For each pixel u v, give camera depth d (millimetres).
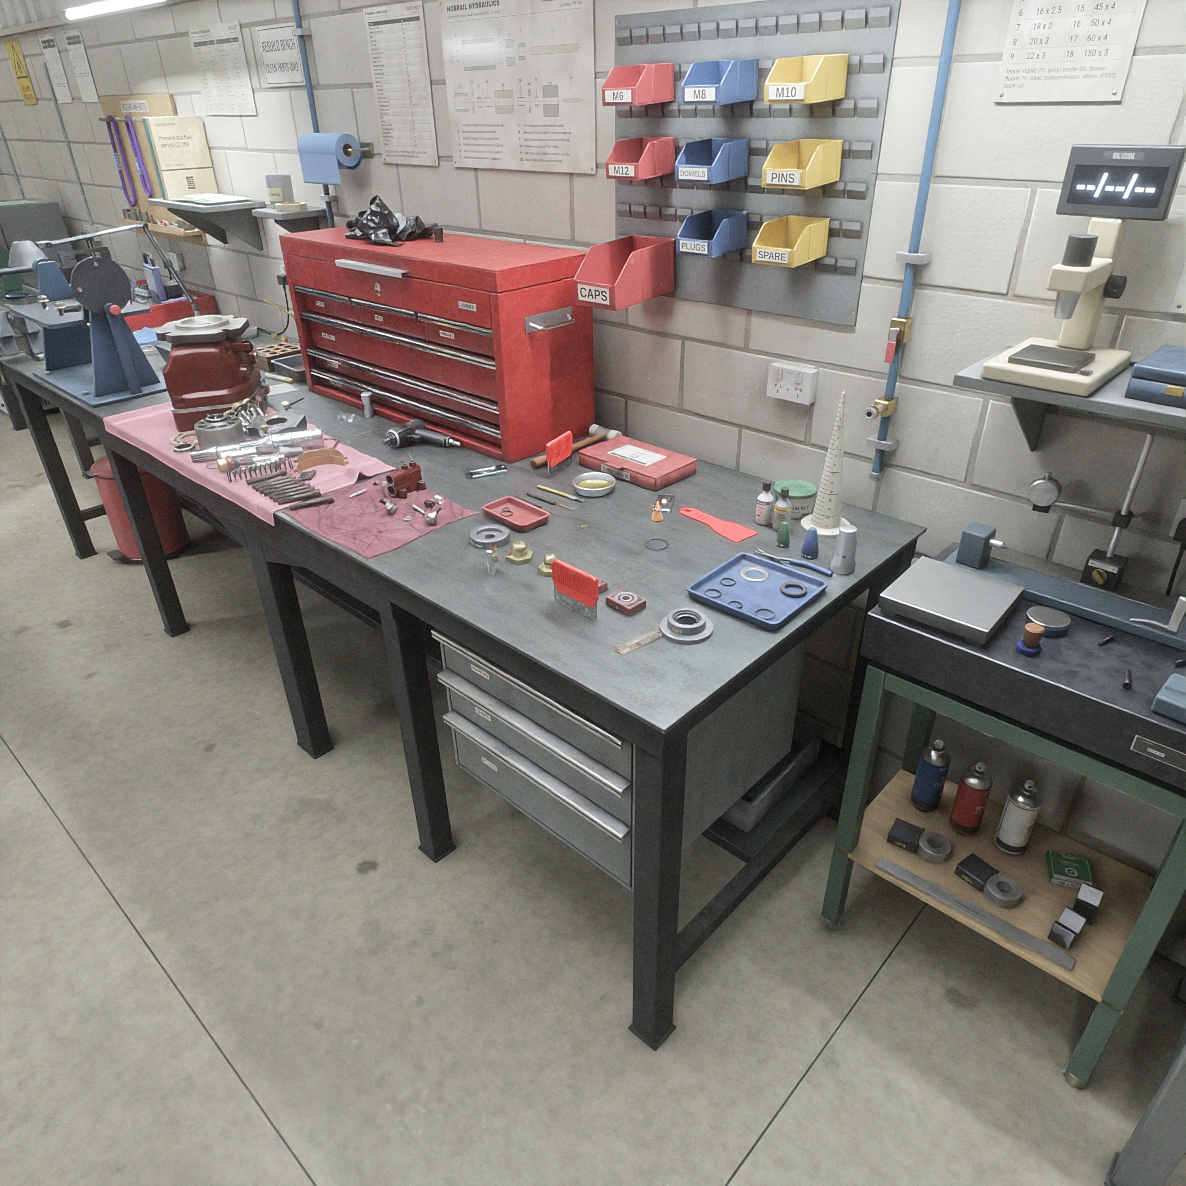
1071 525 1723
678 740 1380
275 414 2501
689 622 1562
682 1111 1676
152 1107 1702
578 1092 1711
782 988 1902
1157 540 1624
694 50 1878
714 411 2235
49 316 2808
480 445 2330
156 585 3099
